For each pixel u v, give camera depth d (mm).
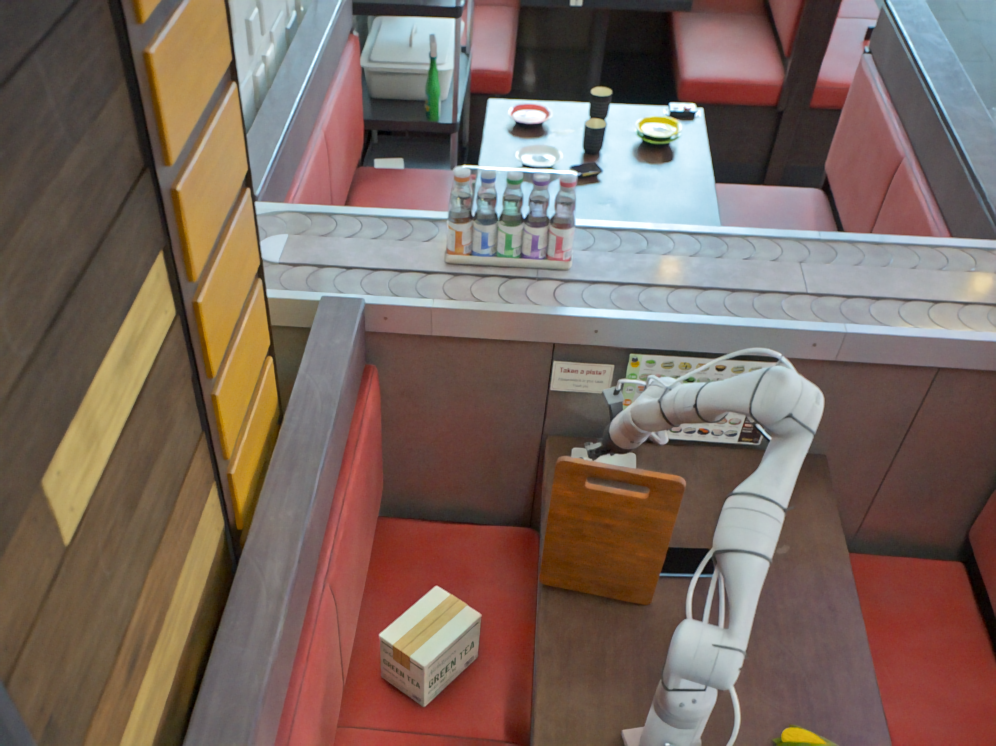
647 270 2145
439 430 2335
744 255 2188
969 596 2342
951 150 2527
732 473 2197
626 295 2092
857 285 2102
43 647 1010
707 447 2253
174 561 1403
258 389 1733
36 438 951
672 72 4984
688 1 3988
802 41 4018
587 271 2144
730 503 1504
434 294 2100
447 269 2154
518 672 2209
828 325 2011
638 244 2220
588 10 5344
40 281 943
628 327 2048
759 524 1472
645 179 3045
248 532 1631
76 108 985
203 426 1486
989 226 2286
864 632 1908
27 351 930
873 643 2248
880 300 2073
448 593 2355
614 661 1868
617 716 1789
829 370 2085
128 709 1271
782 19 4163
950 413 2132
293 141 2656
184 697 1513
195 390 1434
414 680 2096
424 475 2452
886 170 2868
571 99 5106
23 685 973
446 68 3744
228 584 1727
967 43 5521
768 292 2098
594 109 3261
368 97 3889
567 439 2274
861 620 1927
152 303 1243
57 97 944
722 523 1504
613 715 1790
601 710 1797
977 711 2128
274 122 2575
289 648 1592
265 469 1836
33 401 938
